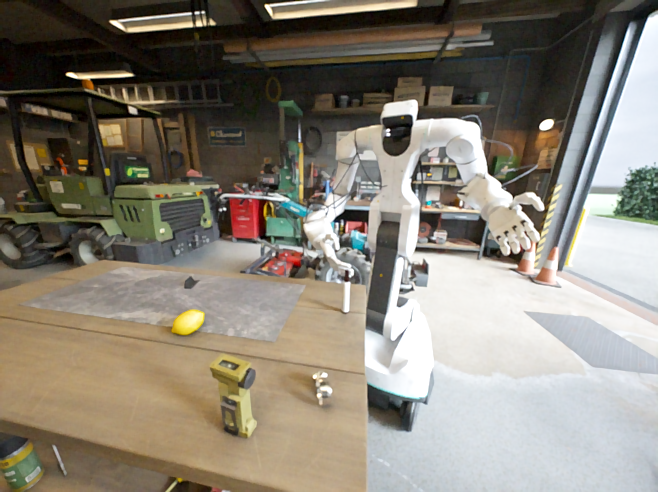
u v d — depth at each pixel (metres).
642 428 1.155
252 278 0.891
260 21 3.114
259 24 3.100
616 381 1.430
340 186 1.149
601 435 1.118
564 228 3.105
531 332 1.882
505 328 1.925
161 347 0.523
